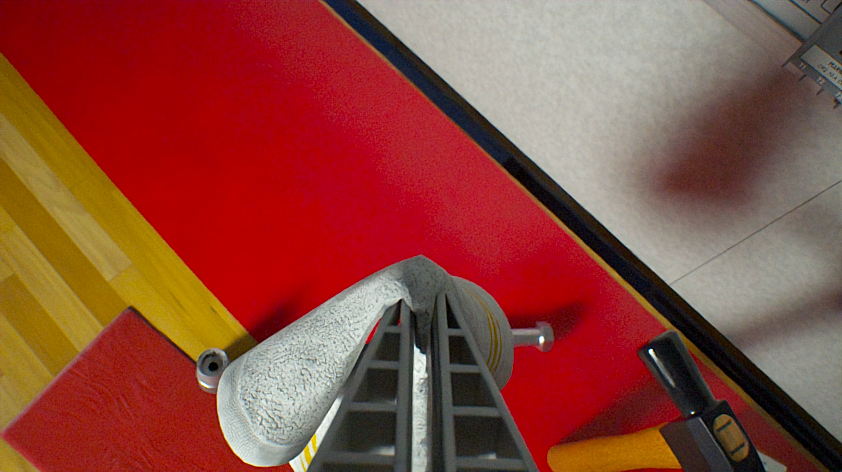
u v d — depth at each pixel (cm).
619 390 62.0
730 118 46.8
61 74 66.8
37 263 58.7
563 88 58.0
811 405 60.8
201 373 52.3
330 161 67.4
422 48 70.7
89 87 66.7
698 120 49.1
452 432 10.6
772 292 55.0
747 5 36.8
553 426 59.6
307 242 63.3
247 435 14.5
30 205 60.7
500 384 32.7
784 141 44.8
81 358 55.6
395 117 70.8
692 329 85.0
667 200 57.4
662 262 63.6
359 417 11.0
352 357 14.2
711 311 62.9
